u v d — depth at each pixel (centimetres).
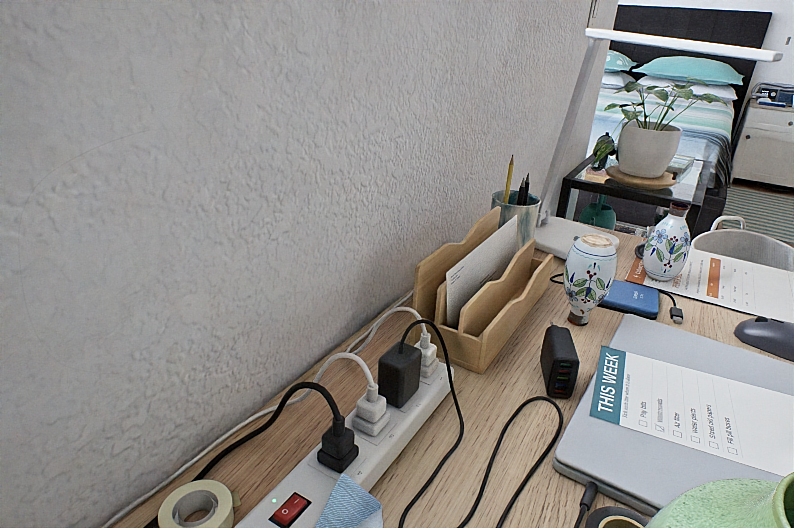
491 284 66.2
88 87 33.1
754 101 406.7
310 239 57.3
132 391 42.2
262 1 43.1
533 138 120.0
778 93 398.7
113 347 39.6
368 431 47.4
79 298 36.3
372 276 71.6
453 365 63.2
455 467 49.2
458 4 72.1
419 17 64.4
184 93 39.1
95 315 37.7
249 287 50.9
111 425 41.4
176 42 37.4
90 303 37.1
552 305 77.6
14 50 29.2
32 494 37.2
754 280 88.4
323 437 43.3
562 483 48.2
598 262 66.7
